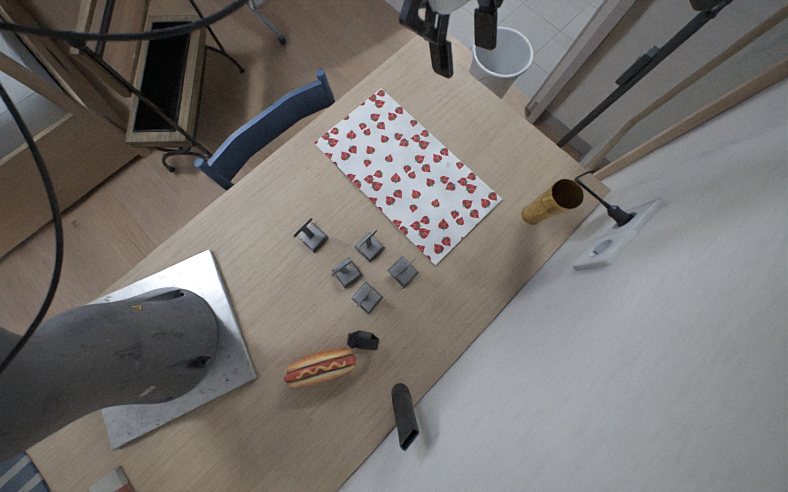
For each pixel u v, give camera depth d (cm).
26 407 29.2
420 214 69.1
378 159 72.2
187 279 64.6
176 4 177.7
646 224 45.0
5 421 27.6
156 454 58.5
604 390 26.9
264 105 162.6
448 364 62.3
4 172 117.7
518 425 32.2
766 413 16.9
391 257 67.3
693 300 27.1
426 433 47.5
